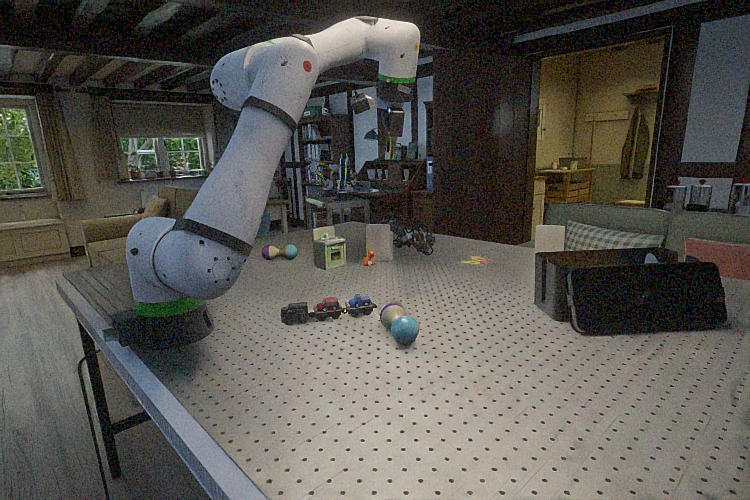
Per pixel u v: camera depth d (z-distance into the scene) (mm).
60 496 1564
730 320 903
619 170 5525
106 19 3009
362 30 1137
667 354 769
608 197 5684
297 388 698
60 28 2924
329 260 1380
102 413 1577
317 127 5935
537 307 1010
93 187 5413
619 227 2045
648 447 538
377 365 763
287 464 529
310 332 912
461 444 554
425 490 482
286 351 828
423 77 4566
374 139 5089
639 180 5377
